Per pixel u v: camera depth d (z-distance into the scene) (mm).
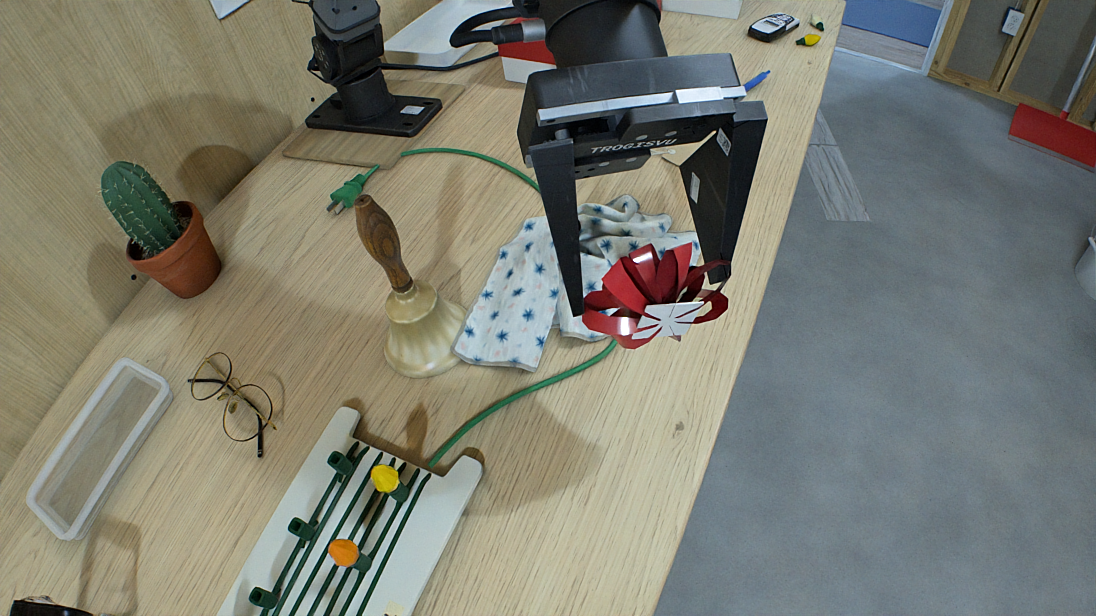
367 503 385
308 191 592
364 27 510
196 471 413
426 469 414
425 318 425
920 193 1870
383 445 424
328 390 451
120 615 347
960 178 1926
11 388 410
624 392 444
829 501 1300
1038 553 1202
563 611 360
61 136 388
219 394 452
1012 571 1184
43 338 434
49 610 278
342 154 612
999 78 2185
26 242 389
